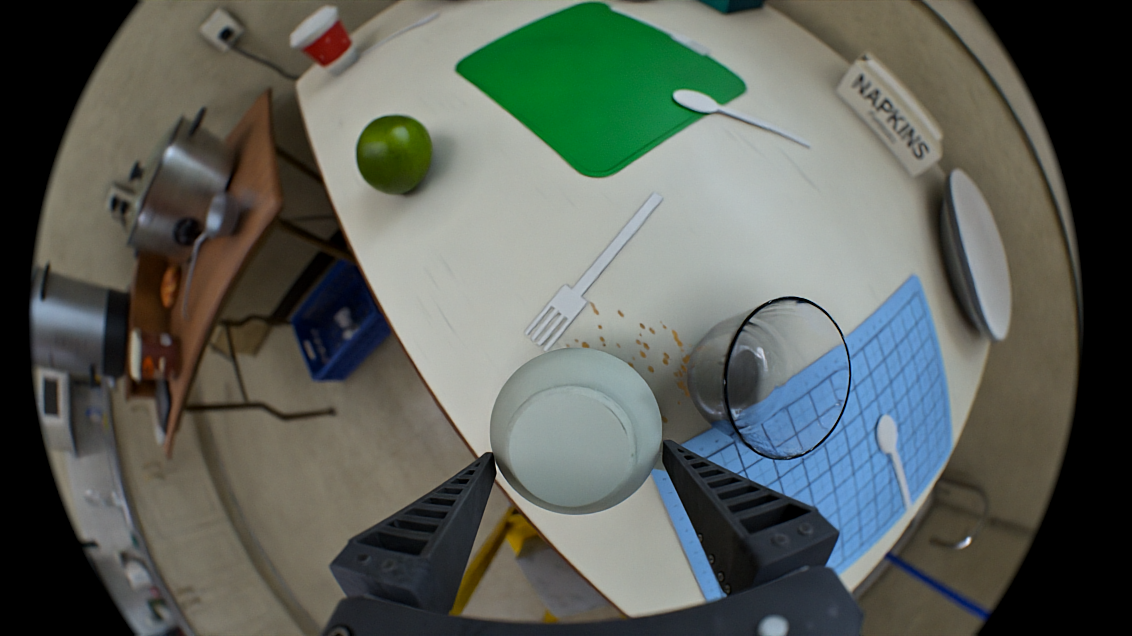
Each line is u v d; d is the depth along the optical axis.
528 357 0.224
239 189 0.335
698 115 0.233
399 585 0.052
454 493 0.107
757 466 0.187
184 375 0.308
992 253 0.114
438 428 0.980
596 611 0.808
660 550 0.189
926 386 0.161
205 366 1.270
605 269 0.225
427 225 0.252
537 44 0.272
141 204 0.161
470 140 0.260
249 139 0.365
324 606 0.924
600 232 0.230
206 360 1.274
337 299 1.079
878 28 0.130
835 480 0.171
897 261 0.187
